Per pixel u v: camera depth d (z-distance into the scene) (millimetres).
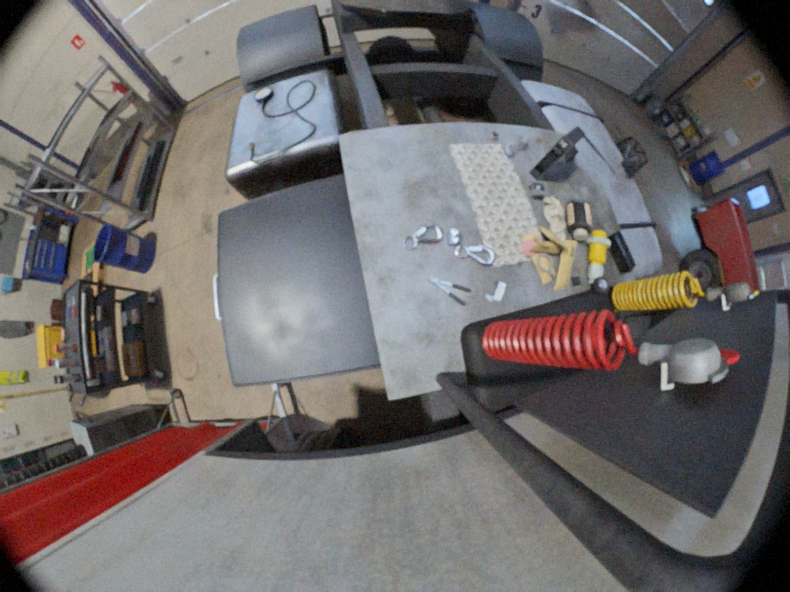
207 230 1671
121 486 370
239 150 746
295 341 722
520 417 431
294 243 758
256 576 119
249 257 754
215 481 320
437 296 596
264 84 973
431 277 594
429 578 125
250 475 363
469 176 633
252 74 892
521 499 206
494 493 238
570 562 81
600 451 114
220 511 230
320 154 788
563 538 115
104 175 1863
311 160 806
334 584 124
